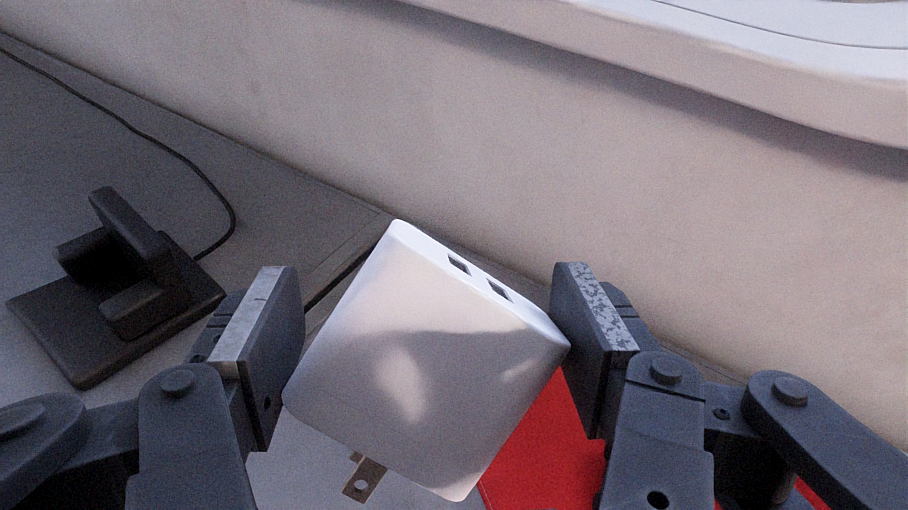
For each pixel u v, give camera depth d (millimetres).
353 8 364
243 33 441
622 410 75
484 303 99
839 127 219
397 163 438
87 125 537
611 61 255
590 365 97
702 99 278
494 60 331
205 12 450
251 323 95
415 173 434
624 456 61
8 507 65
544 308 401
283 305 108
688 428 72
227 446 62
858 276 290
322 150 482
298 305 120
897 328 298
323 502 287
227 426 71
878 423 344
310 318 378
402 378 100
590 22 249
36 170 477
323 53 406
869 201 265
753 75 225
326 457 306
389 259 97
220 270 405
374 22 362
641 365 84
